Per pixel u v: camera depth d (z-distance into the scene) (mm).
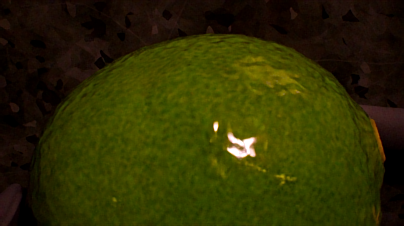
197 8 255
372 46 249
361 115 195
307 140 181
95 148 182
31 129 279
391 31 247
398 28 246
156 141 178
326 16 249
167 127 179
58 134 189
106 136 182
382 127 249
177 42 195
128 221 178
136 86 186
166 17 258
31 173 194
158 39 261
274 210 177
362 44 250
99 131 183
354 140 187
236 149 177
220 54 188
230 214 176
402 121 248
